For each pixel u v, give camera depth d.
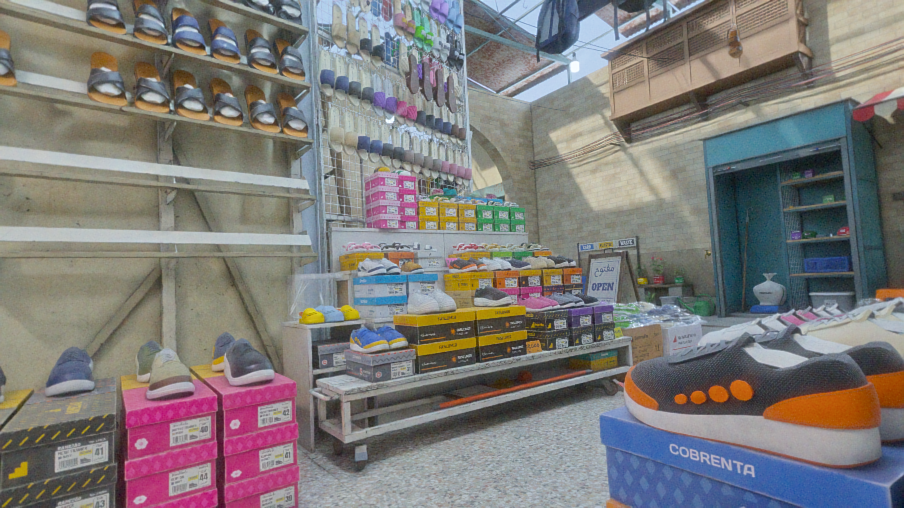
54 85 1.612
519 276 2.536
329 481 1.559
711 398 0.519
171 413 1.221
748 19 6.167
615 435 0.617
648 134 7.731
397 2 3.086
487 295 2.206
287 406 1.387
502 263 2.524
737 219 6.609
